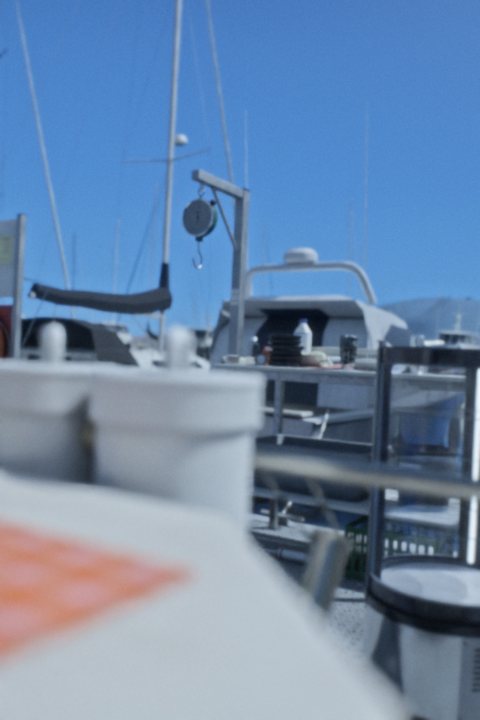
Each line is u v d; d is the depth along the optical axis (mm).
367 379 2773
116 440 660
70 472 763
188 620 329
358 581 2756
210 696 255
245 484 699
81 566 392
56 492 611
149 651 292
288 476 3067
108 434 670
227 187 3529
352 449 3262
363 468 720
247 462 703
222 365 3092
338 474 733
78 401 758
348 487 2911
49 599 334
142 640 303
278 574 2804
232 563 425
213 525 519
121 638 304
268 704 251
